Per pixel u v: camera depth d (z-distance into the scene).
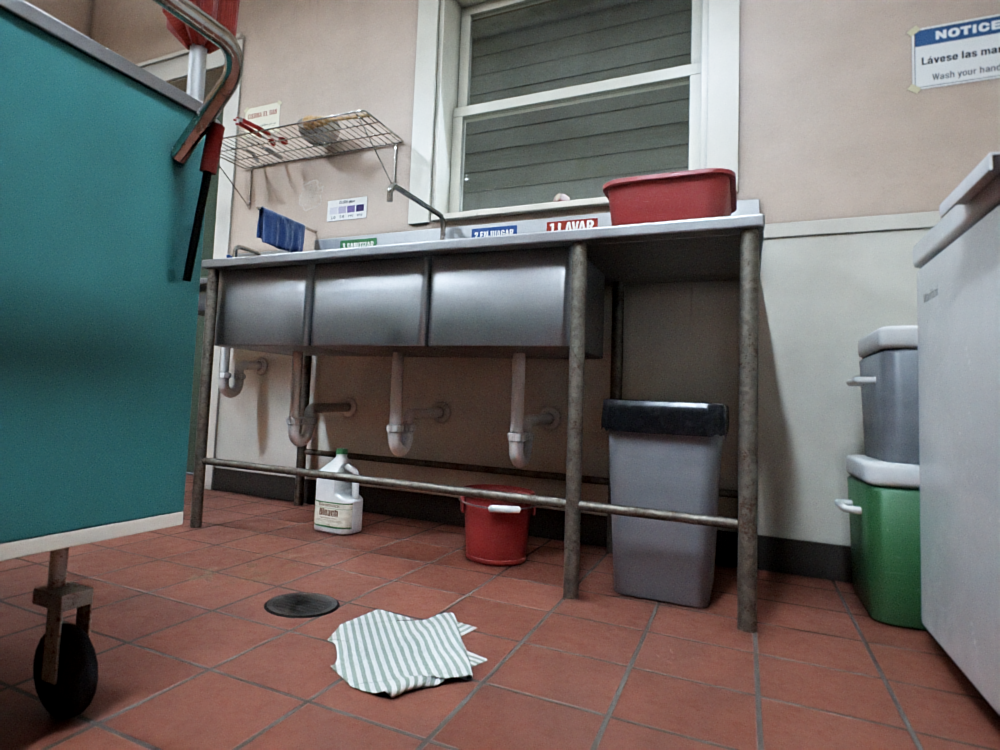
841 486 1.778
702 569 1.465
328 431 2.591
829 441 1.800
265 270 2.074
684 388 1.987
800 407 1.840
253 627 1.222
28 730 0.829
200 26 0.785
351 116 2.363
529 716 0.926
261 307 2.068
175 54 3.178
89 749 0.792
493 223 2.314
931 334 1.243
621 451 1.554
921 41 1.782
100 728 0.841
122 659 1.054
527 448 1.913
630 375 2.065
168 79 3.209
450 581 1.588
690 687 1.046
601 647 1.201
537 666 1.102
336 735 0.851
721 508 1.910
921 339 1.313
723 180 1.514
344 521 2.049
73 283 0.775
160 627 1.201
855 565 1.632
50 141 0.748
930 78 1.765
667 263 1.752
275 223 2.460
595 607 1.436
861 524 1.525
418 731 0.870
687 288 2.008
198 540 1.894
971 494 1.019
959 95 1.733
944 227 1.153
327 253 1.889
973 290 1.016
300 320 1.989
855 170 1.829
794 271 1.877
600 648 1.196
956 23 1.749
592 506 1.492
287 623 1.251
